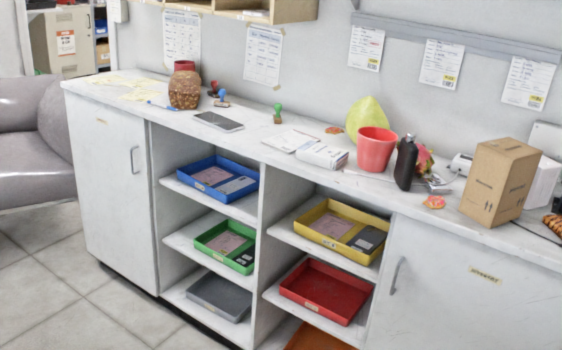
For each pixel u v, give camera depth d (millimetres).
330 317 1370
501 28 1091
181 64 1626
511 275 924
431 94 1250
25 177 1888
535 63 1066
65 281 1941
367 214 1398
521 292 923
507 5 1065
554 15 1014
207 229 1768
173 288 1827
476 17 1115
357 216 1423
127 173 1600
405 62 1261
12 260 2026
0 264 1990
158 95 1582
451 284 1013
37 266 2009
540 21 1036
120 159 1596
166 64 1810
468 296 998
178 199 1698
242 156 1727
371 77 1335
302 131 1377
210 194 1481
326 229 1363
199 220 1821
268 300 1454
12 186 1860
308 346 1610
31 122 2244
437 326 1073
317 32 1384
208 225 1794
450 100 1226
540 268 883
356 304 1448
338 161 1137
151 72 1858
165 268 1762
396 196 1046
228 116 1443
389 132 1173
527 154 901
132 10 1820
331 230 1361
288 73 1496
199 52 1683
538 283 895
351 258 1239
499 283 945
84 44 4622
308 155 1162
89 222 1898
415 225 1015
